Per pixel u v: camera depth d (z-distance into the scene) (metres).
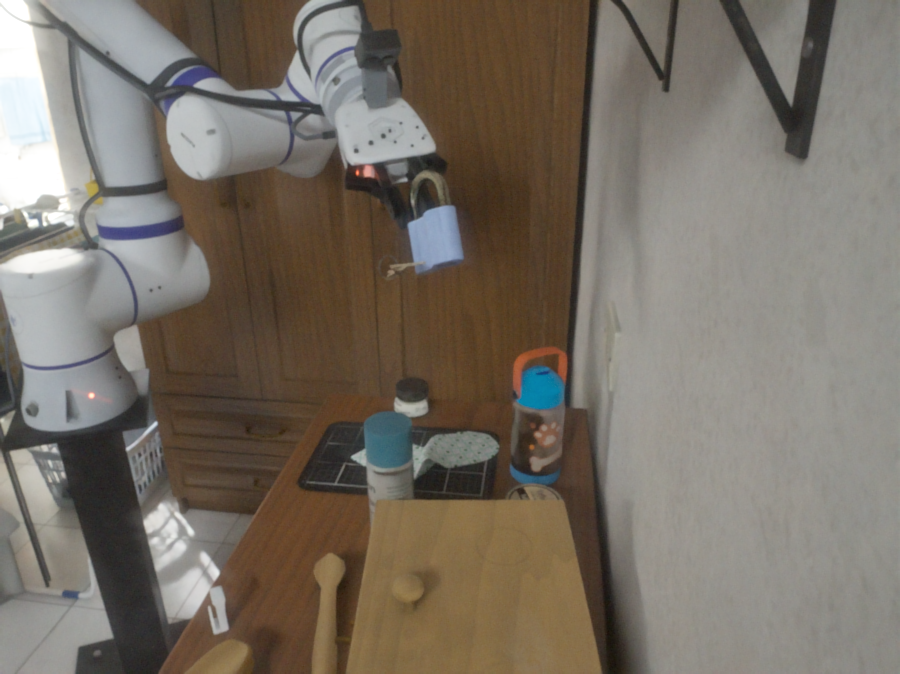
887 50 0.200
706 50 0.437
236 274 1.815
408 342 1.837
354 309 1.811
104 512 1.343
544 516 0.666
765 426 0.294
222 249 1.791
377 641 0.528
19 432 1.200
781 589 0.265
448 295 1.762
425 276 1.749
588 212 1.503
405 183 1.663
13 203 5.584
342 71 0.806
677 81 0.533
